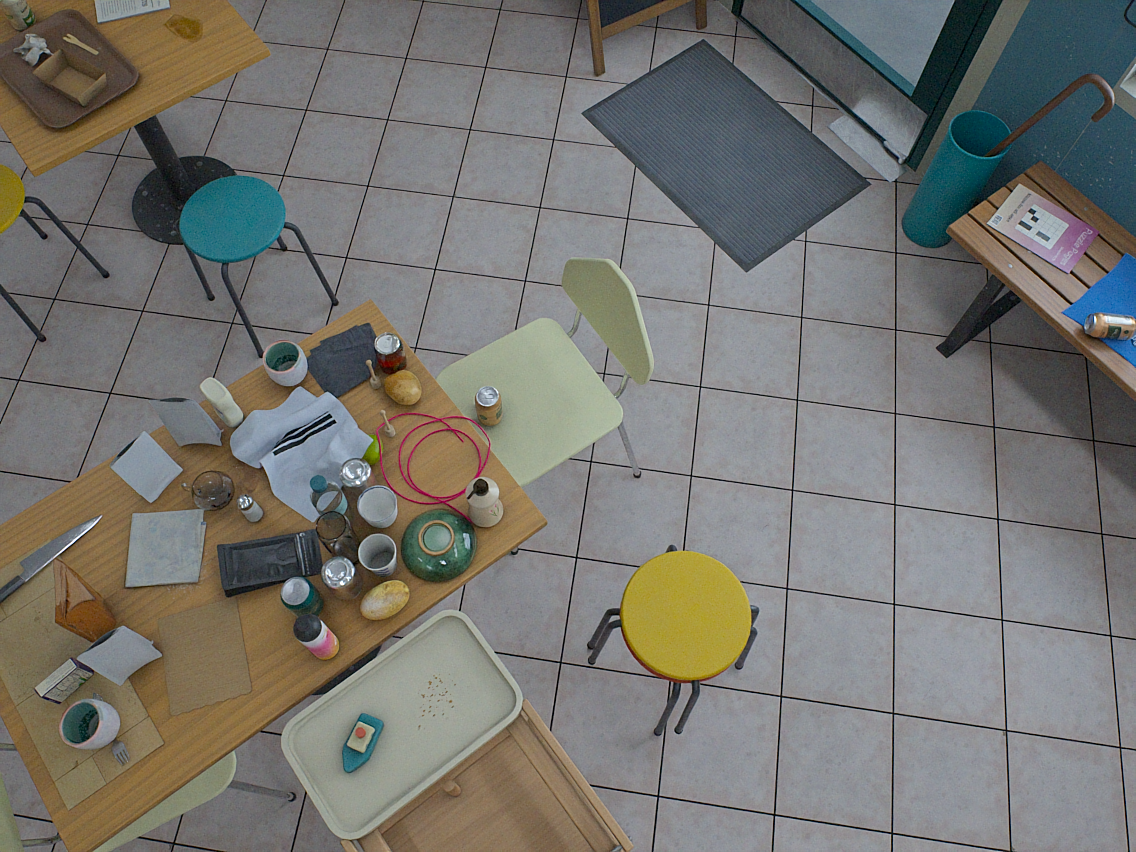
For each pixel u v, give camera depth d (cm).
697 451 291.6
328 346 221.4
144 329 309.1
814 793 250.3
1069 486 287.1
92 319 310.7
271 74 355.8
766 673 263.5
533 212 329.3
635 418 296.2
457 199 331.5
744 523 281.9
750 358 305.3
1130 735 256.6
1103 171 274.5
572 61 358.9
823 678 262.9
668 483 287.1
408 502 205.7
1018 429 295.1
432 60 358.9
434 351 306.1
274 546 198.5
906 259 321.6
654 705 259.8
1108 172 273.3
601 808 177.4
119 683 187.8
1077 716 258.7
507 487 207.2
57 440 292.4
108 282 316.7
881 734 256.7
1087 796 250.1
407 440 211.9
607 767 253.0
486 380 250.8
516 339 256.1
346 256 321.5
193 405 195.9
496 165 337.8
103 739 178.3
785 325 310.5
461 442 211.7
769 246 322.9
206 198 276.0
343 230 325.8
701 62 358.3
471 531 200.6
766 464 289.8
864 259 321.5
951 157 288.3
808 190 332.9
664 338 308.3
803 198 331.6
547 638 267.4
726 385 301.2
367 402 215.8
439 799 196.8
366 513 200.5
